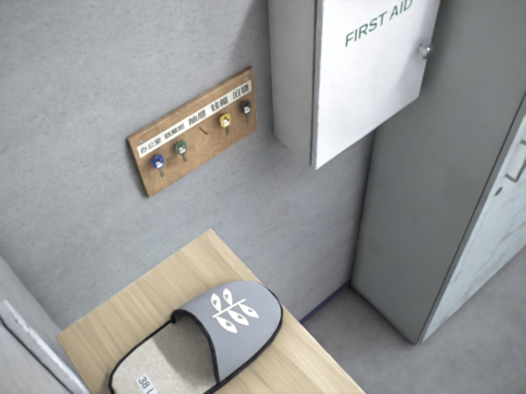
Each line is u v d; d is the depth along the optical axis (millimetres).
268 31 1138
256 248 1697
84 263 1204
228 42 1082
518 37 1146
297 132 1276
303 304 2285
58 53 855
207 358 777
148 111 1054
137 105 1027
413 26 1199
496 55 1214
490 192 1468
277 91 1246
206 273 875
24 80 844
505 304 2423
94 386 776
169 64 1017
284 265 1915
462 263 1807
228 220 1489
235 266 880
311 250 1990
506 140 1326
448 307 2165
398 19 1143
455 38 1280
